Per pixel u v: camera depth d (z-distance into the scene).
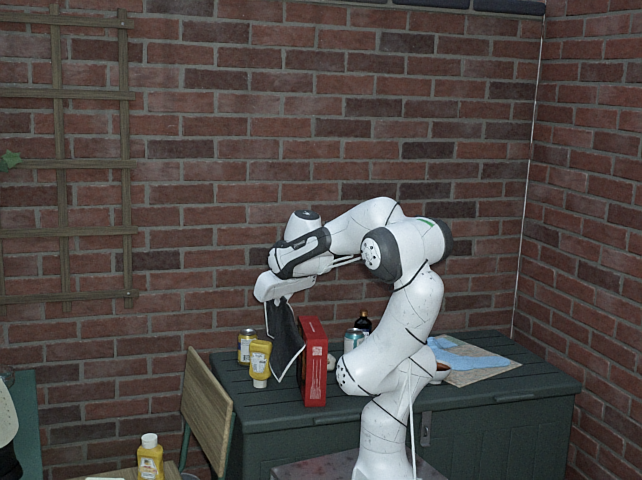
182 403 2.077
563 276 2.636
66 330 2.390
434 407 2.234
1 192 2.229
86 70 2.228
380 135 2.589
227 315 2.559
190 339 2.534
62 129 2.231
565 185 2.606
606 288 2.423
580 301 2.556
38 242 2.297
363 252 1.539
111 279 2.398
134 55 2.264
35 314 2.345
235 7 2.329
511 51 2.682
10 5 2.124
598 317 2.465
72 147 2.268
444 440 2.285
